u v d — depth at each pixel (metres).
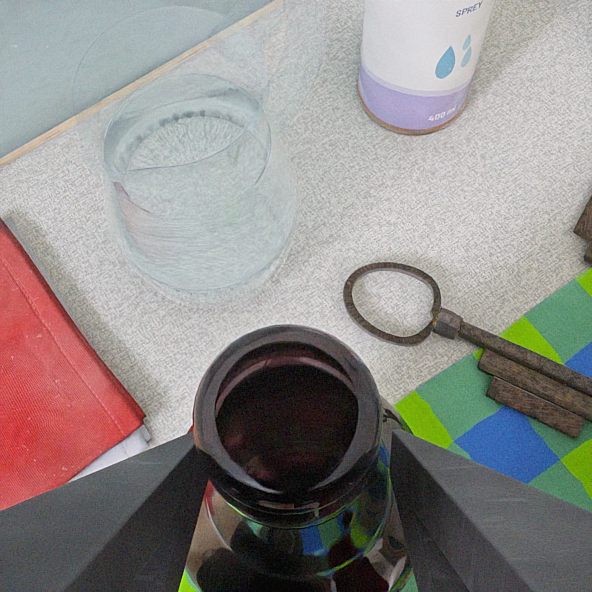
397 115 0.351
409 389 0.320
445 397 0.317
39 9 0.322
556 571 0.081
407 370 0.323
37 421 0.311
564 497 0.301
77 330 0.325
